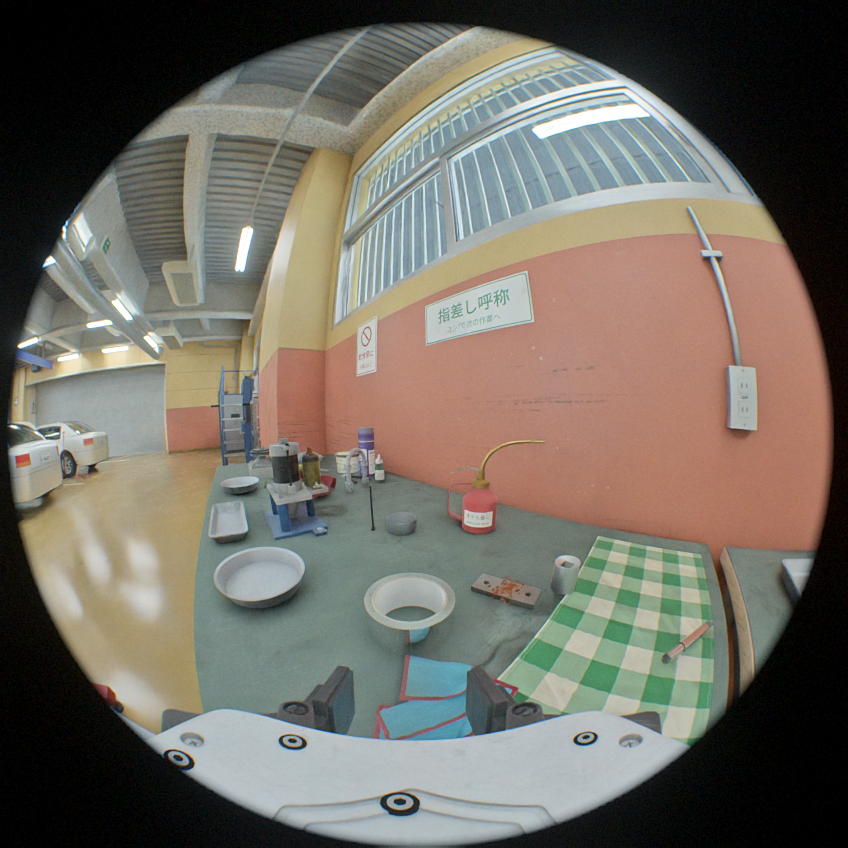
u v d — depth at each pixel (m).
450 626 0.234
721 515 0.245
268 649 0.186
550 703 0.120
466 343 0.761
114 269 1.237
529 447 0.634
